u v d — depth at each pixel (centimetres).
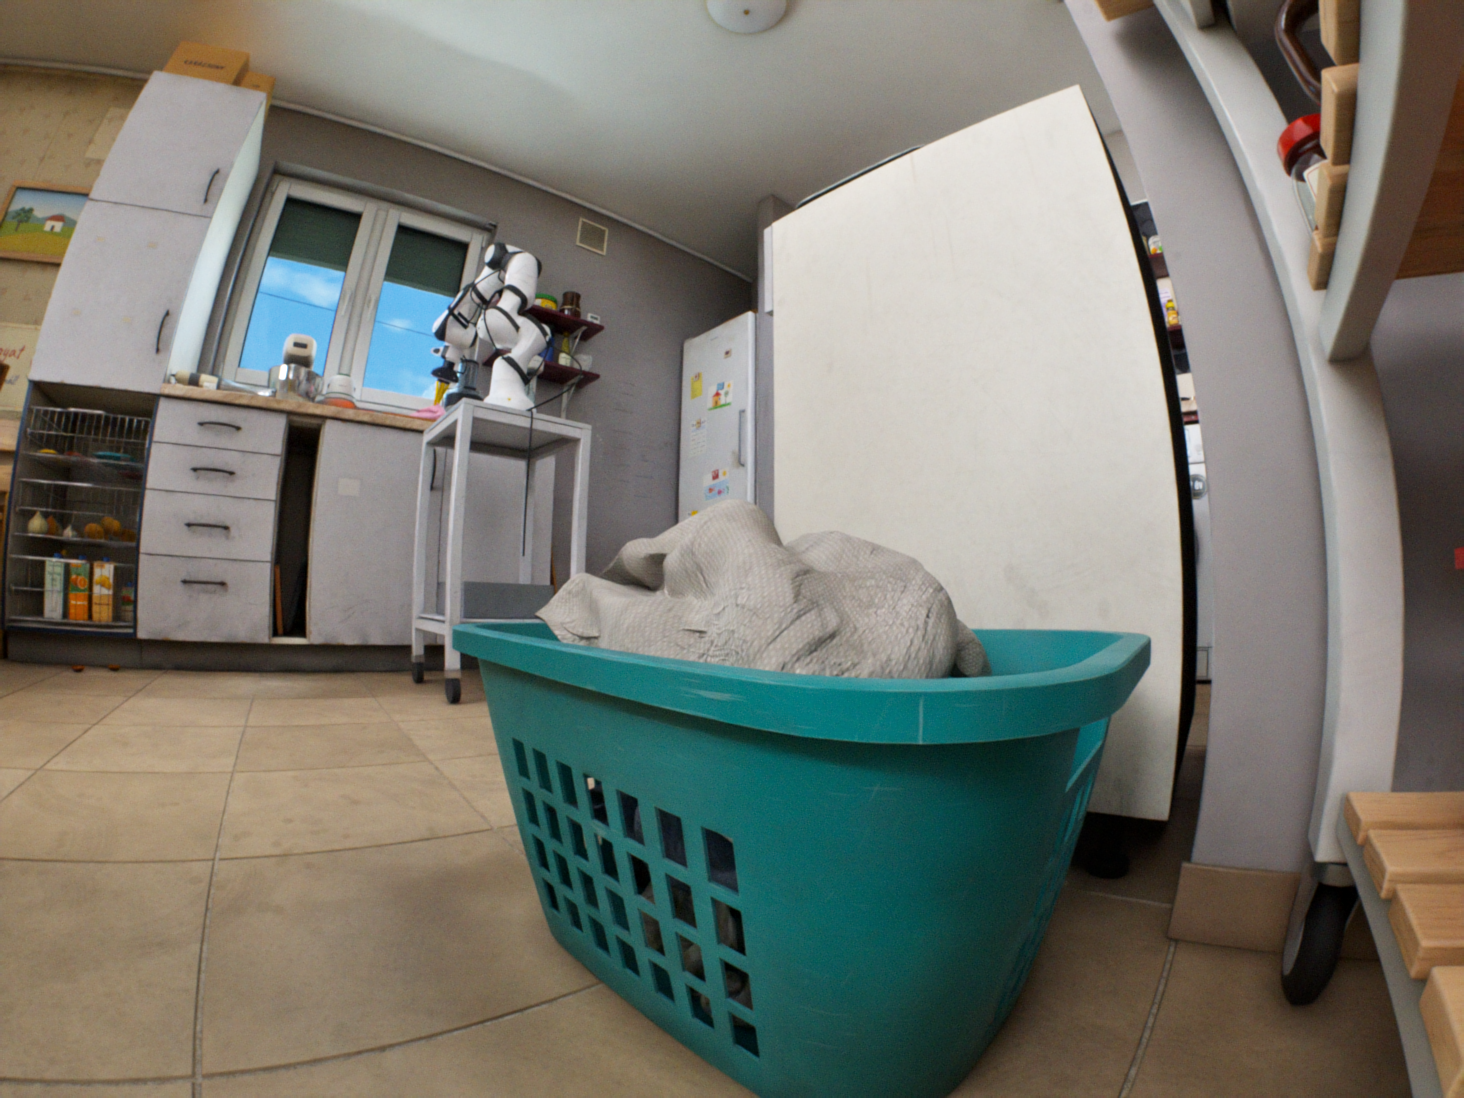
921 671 27.0
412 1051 23.7
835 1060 20.5
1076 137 47.4
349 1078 19.8
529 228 275.9
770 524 38.9
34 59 71.3
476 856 53.4
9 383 103.1
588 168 269.1
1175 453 49.3
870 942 19.2
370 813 59.9
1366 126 8.4
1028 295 53.1
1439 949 6.0
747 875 22.1
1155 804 41.1
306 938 32.0
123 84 112.9
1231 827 31.5
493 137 235.1
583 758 30.8
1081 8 39.1
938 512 60.6
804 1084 21.4
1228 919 29.4
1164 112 35.2
